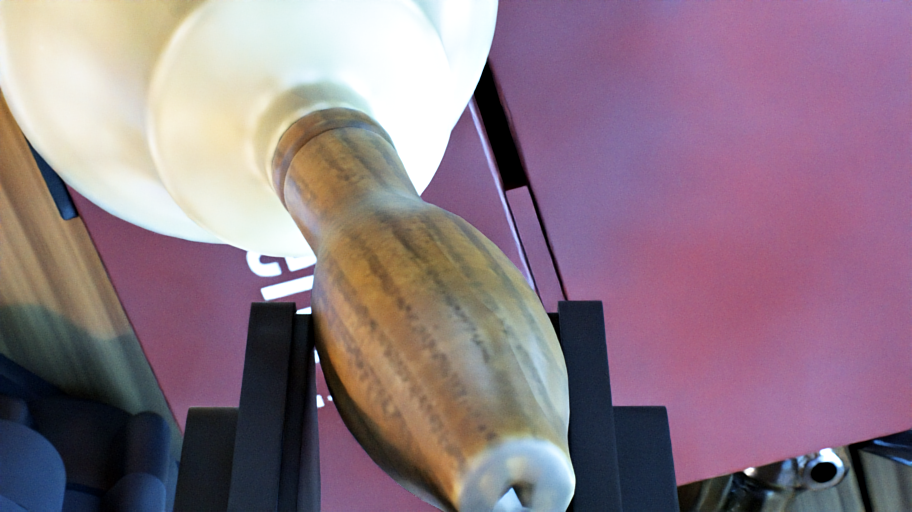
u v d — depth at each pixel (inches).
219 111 12.59
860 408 18.97
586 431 9.79
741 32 17.01
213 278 18.18
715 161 17.63
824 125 17.46
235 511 9.40
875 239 18.04
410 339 9.64
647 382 18.80
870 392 18.88
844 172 17.70
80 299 24.33
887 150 17.59
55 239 23.91
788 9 16.91
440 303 9.72
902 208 17.89
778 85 17.27
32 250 23.98
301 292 18.27
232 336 18.50
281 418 9.90
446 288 9.79
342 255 10.43
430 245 10.13
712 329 18.51
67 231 23.85
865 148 17.58
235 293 18.27
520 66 17.15
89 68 13.77
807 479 23.27
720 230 17.98
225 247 18.02
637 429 10.29
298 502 9.62
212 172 12.76
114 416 24.46
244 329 18.46
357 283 10.11
